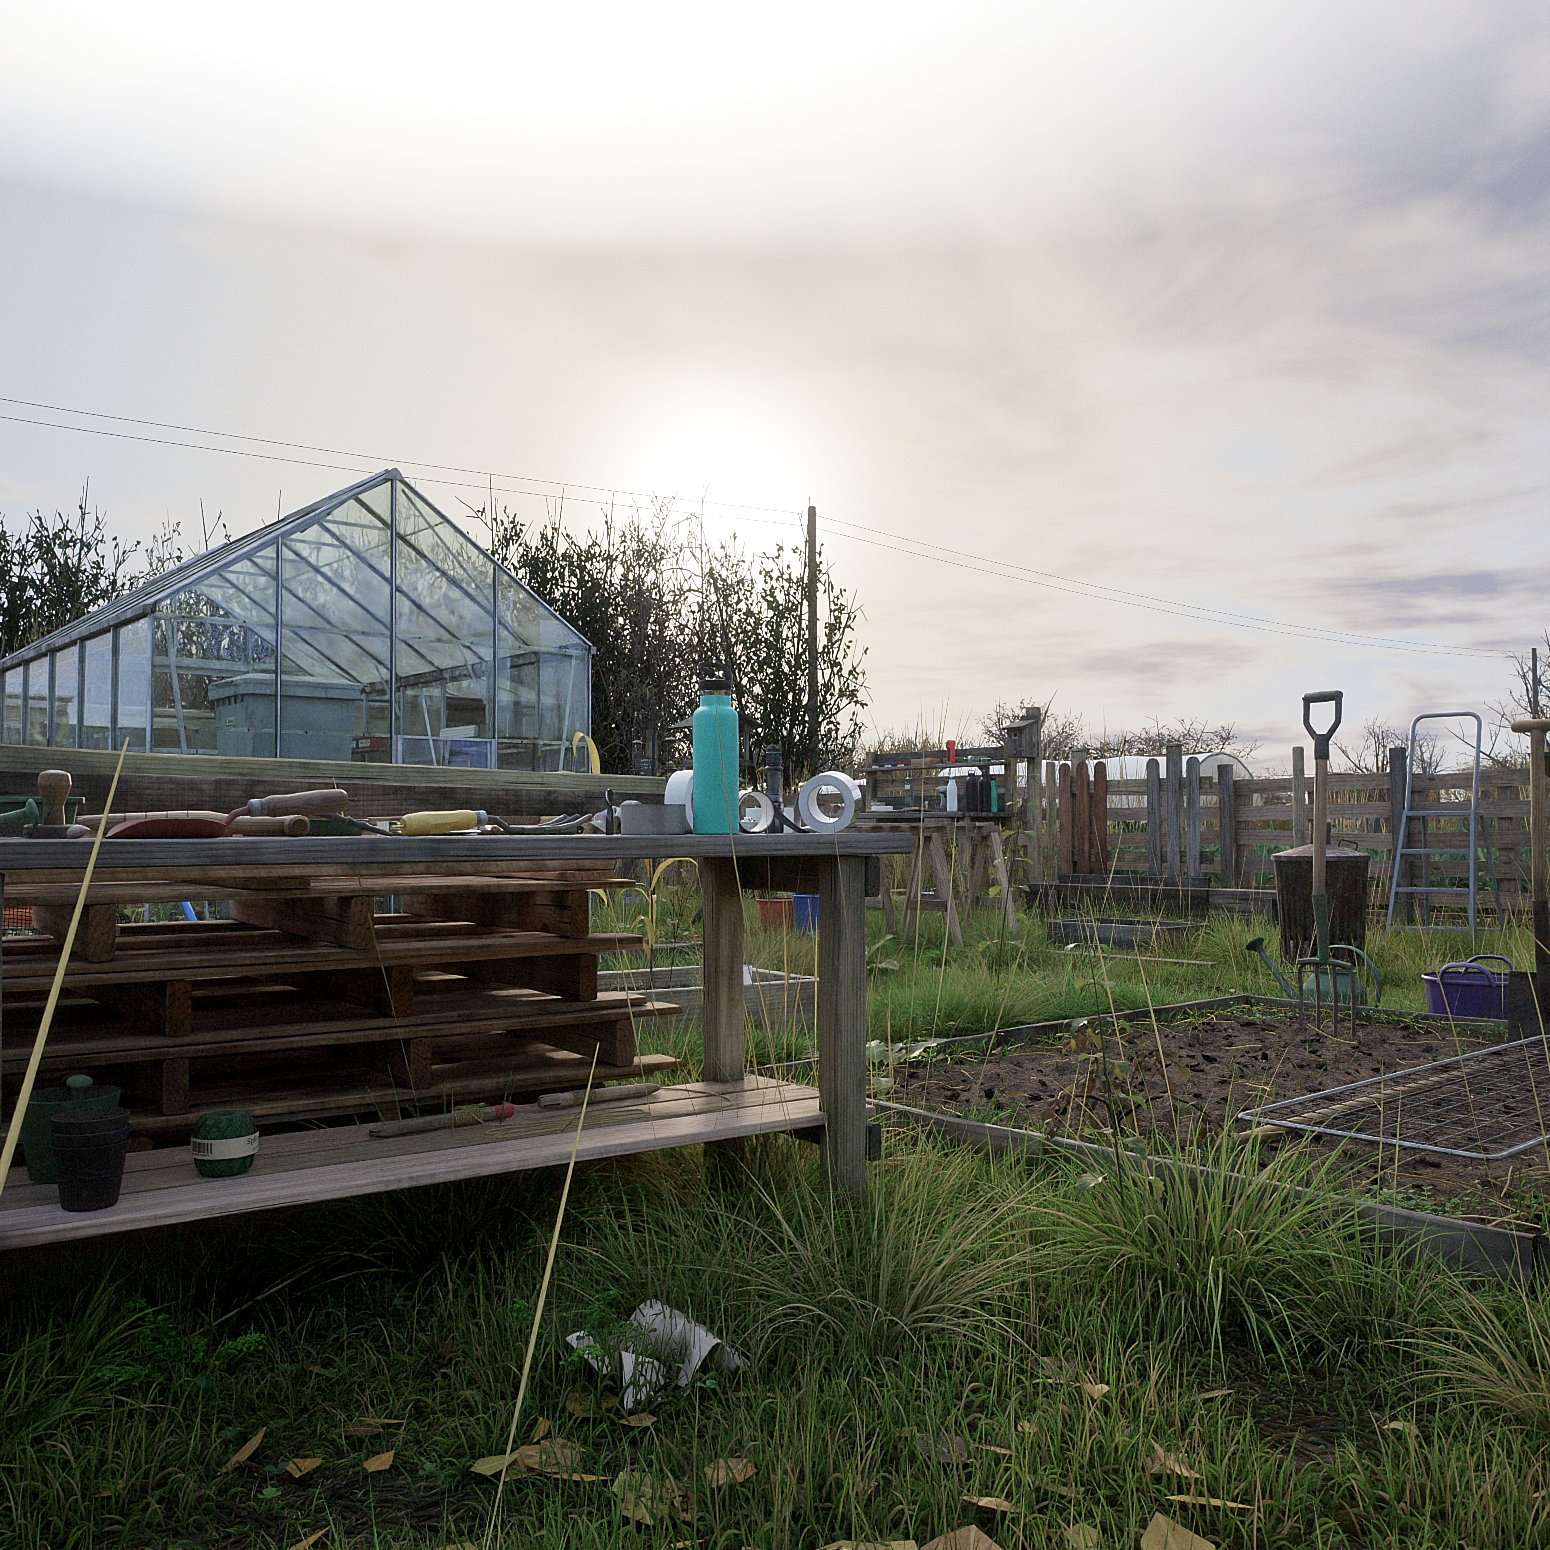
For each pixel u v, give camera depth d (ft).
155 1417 5.414
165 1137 8.627
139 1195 5.938
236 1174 6.303
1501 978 14.866
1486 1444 5.160
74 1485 4.619
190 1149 6.796
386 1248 7.056
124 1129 5.779
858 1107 7.568
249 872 7.529
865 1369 5.834
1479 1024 13.421
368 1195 7.838
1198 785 28.488
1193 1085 10.671
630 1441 5.307
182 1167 6.437
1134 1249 6.797
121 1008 8.157
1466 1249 6.540
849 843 7.536
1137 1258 6.741
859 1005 7.593
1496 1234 6.440
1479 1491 4.380
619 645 78.077
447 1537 4.575
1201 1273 6.752
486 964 9.800
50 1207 5.756
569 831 7.413
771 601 75.980
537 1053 9.762
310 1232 7.240
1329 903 20.136
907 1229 6.820
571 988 8.784
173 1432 5.293
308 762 9.333
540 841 6.518
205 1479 4.870
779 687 79.784
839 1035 7.518
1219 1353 6.063
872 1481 4.662
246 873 7.520
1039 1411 5.085
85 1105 6.164
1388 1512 4.564
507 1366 5.716
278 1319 6.588
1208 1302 6.452
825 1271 6.643
